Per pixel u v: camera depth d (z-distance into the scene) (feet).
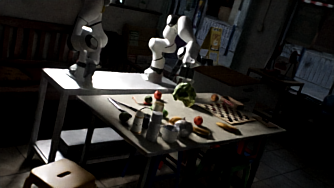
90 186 6.926
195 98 10.374
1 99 10.488
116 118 7.511
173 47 10.353
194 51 8.250
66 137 9.618
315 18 17.210
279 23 17.976
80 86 8.601
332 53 16.684
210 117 9.140
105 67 14.893
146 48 15.630
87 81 7.415
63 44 13.326
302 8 17.644
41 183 6.554
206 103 10.193
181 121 7.360
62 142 9.484
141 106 8.577
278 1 18.014
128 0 24.904
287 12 17.912
